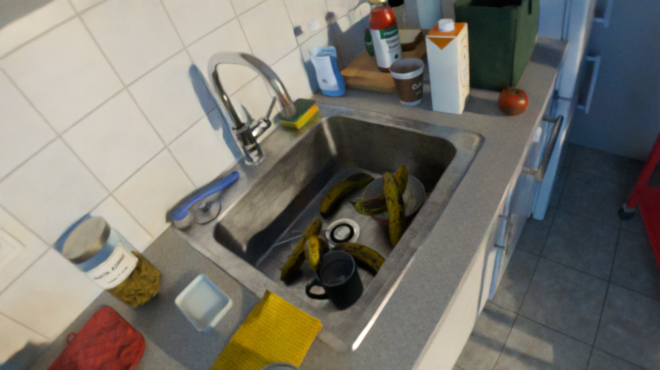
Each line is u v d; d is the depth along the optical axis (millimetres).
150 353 529
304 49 925
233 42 750
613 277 1217
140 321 581
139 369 511
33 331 567
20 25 439
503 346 1180
